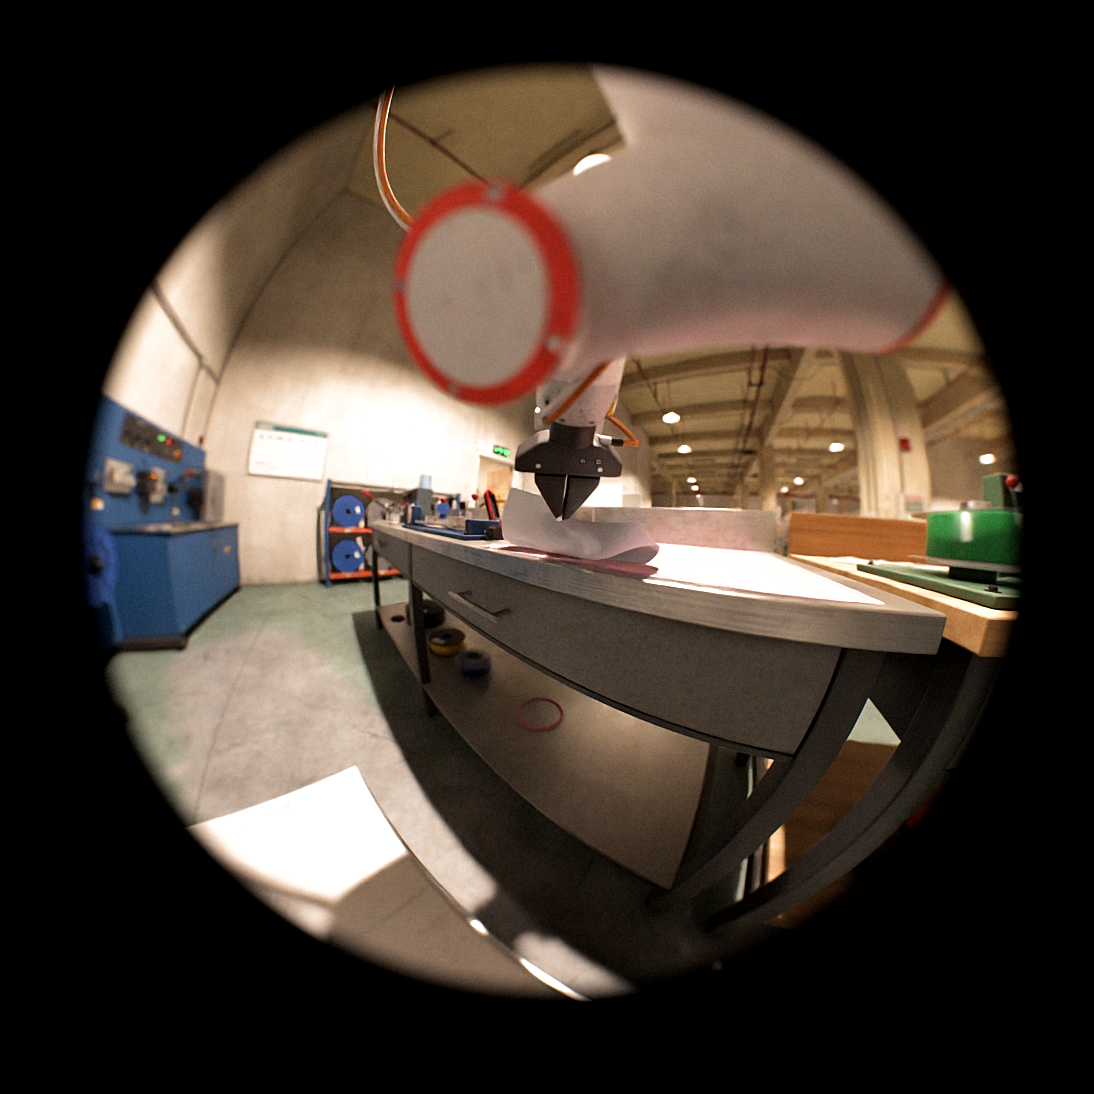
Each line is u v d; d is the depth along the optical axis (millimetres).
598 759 488
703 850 139
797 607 120
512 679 877
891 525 293
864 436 1535
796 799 84
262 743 293
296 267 961
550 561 292
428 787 437
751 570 254
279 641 861
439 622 1303
